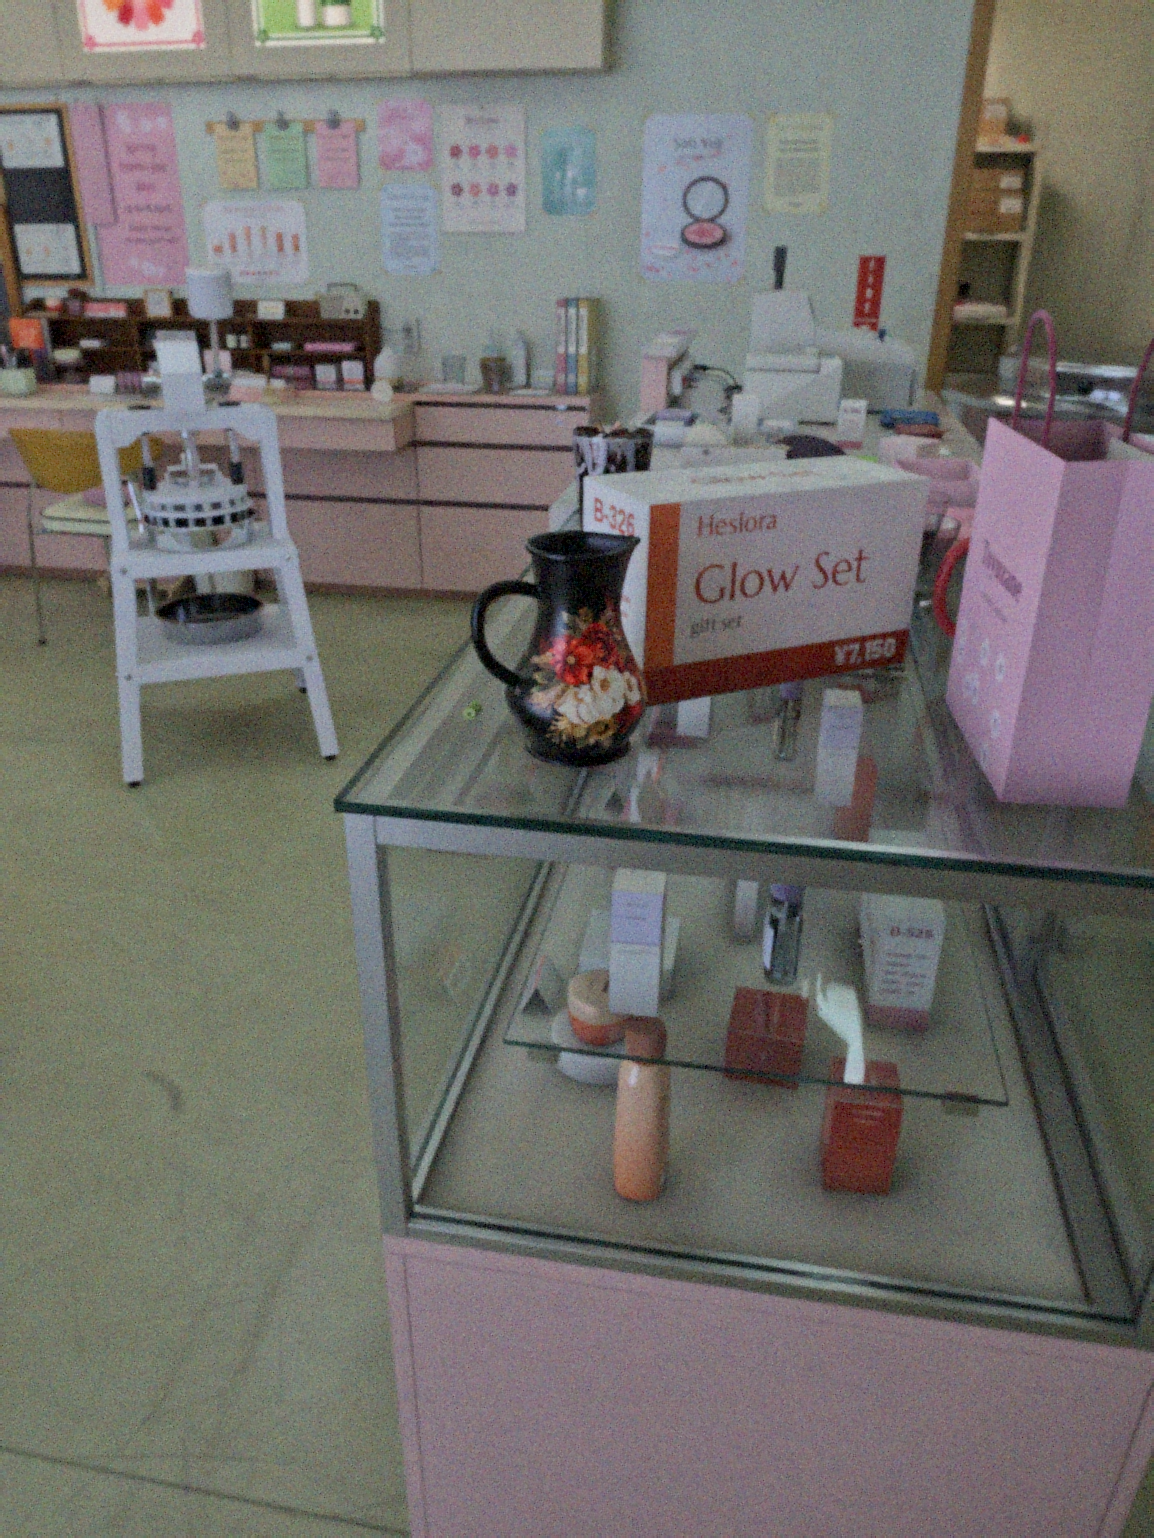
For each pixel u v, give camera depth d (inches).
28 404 156.18
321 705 114.60
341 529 165.74
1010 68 225.07
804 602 35.70
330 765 115.80
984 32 137.12
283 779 112.76
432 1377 38.58
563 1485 39.84
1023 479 28.41
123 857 98.45
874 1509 37.33
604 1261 34.63
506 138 152.06
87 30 148.82
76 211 166.18
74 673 139.59
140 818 105.04
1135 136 226.00
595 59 139.53
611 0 142.44
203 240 165.35
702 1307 34.71
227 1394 52.76
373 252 161.75
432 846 29.31
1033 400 107.34
